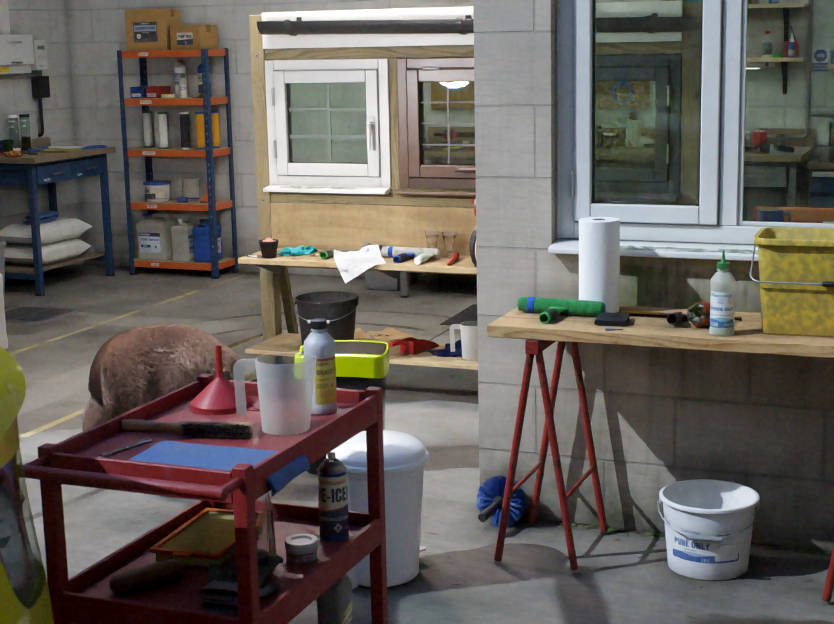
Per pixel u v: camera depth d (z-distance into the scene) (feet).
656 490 14.596
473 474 16.781
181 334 15.710
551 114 14.288
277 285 21.680
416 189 20.282
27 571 6.964
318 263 19.984
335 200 20.919
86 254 31.361
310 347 9.762
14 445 6.945
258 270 31.630
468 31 19.302
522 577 13.567
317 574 9.211
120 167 32.478
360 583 13.378
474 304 27.266
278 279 21.700
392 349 20.580
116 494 16.316
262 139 21.162
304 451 8.934
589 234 13.692
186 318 26.590
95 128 32.533
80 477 8.339
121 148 32.373
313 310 20.439
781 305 12.654
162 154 30.856
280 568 9.505
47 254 29.759
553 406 14.614
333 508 9.952
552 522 15.076
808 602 12.829
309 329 20.566
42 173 29.095
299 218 21.178
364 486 13.087
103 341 24.697
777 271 12.587
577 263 14.456
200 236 31.081
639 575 13.554
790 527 14.143
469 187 20.065
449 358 19.929
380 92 20.299
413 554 13.439
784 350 12.427
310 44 20.538
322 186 20.898
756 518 13.355
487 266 14.829
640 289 14.256
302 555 9.578
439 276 29.895
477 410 19.639
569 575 13.592
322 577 9.286
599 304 13.638
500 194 14.627
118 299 28.706
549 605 12.888
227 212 31.648
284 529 10.260
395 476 13.075
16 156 28.935
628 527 14.787
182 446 9.133
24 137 30.487
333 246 21.054
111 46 31.967
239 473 8.236
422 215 20.428
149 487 8.163
